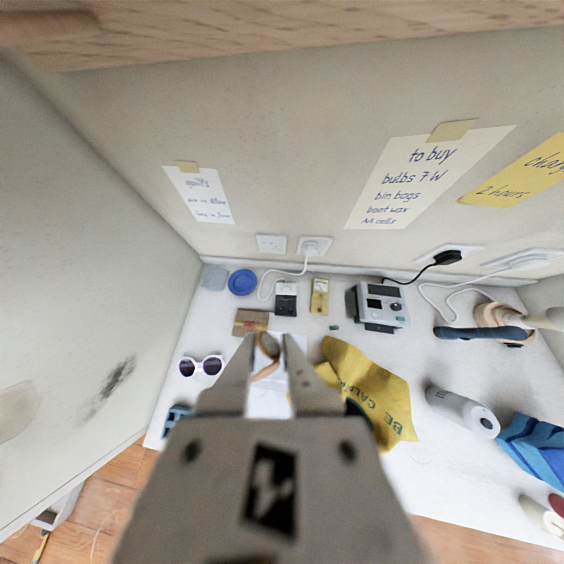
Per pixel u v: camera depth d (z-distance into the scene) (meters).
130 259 0.297
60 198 0.199
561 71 0.122
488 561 0.728
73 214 0.213
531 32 0.110
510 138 0.162
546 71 0.123
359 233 0.331
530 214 0.241
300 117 0.167
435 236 0.312
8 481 0.178
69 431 0.229
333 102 0.154
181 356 0.440
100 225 0.245
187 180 0.259
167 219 0.369
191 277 0.502
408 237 0.324
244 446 0.061
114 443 0.298
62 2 0.112
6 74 0.155
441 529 0.776
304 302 0.482
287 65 0.136
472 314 0.432
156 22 0.115
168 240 0.389
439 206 0.247
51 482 0.214
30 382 0.188
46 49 0.134
